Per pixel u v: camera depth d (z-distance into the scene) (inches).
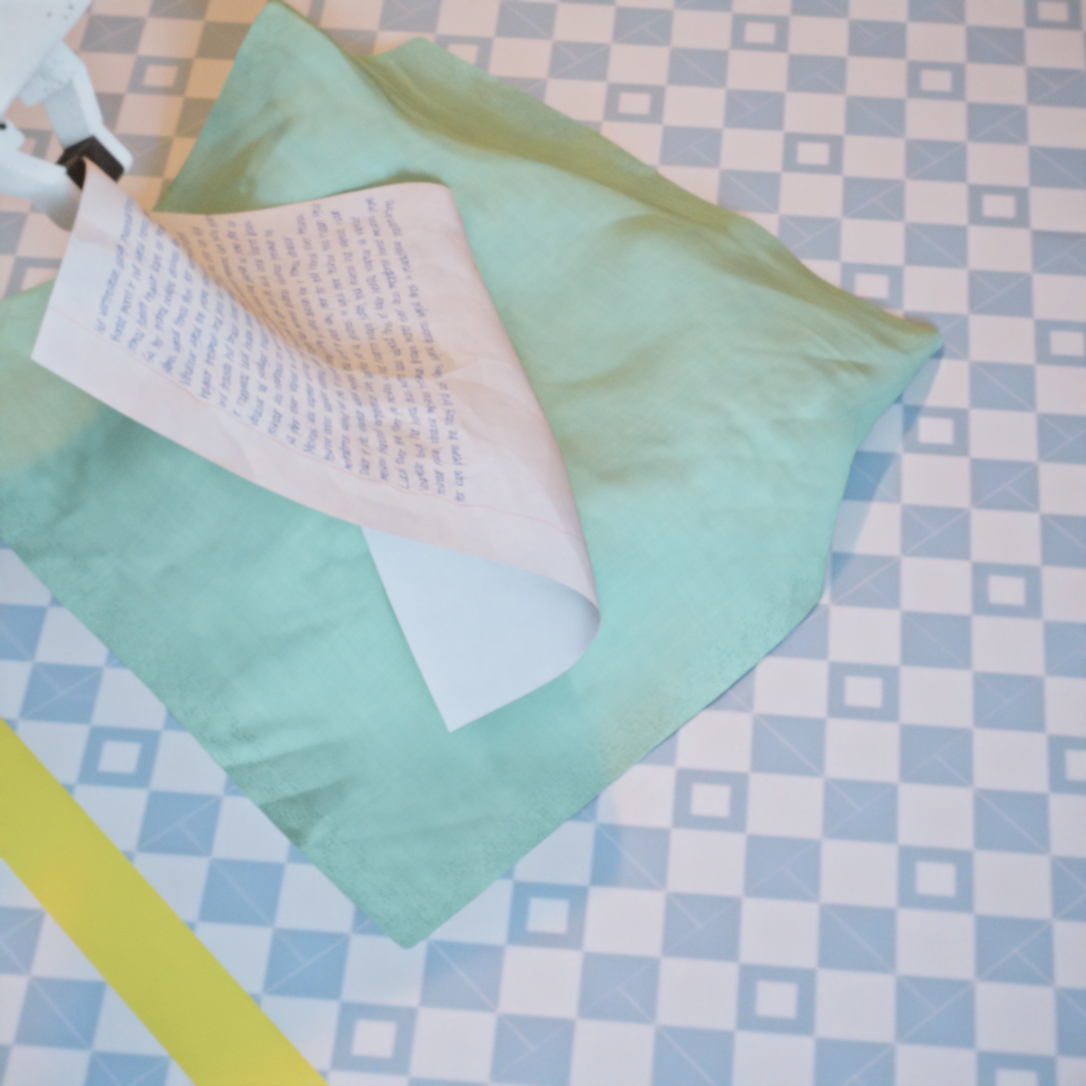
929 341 42.29
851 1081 34.49
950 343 42.75
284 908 36.17
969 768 37.57
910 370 41.67
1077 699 38.31
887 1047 34.80
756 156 45.54
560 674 38.10
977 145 45.69
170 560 39.21
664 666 38.34
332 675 38.01
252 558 38.57
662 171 45.32
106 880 36.45
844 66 46.99
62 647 38.99
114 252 35.21
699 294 41.06
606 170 44.98
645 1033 34.95
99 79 46.87
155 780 37.50
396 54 47.00
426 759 37.57
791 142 45.76
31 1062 34.72
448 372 38.35
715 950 35.73
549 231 42.19
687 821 37.03
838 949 35.73
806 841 36.81
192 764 37.67
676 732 37.98
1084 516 40.47
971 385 42.17
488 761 37.57
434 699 37.25
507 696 37.12
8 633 39.16
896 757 37.69
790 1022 35.04
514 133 45.76
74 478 40.73
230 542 38.77
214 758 37.68
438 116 45.40
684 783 37.43
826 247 44.14
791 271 43.10
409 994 35.33
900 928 35.93
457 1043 34.87
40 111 46.35
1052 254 44.01
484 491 36.45
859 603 39.43
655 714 38.05
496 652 37.37
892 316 42.95
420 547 37.90
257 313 37.79
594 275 41.64
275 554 38.41
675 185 44.99
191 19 47.88
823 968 35.55
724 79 46.79
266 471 34.72
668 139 45.82
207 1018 35.10
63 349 33.75
